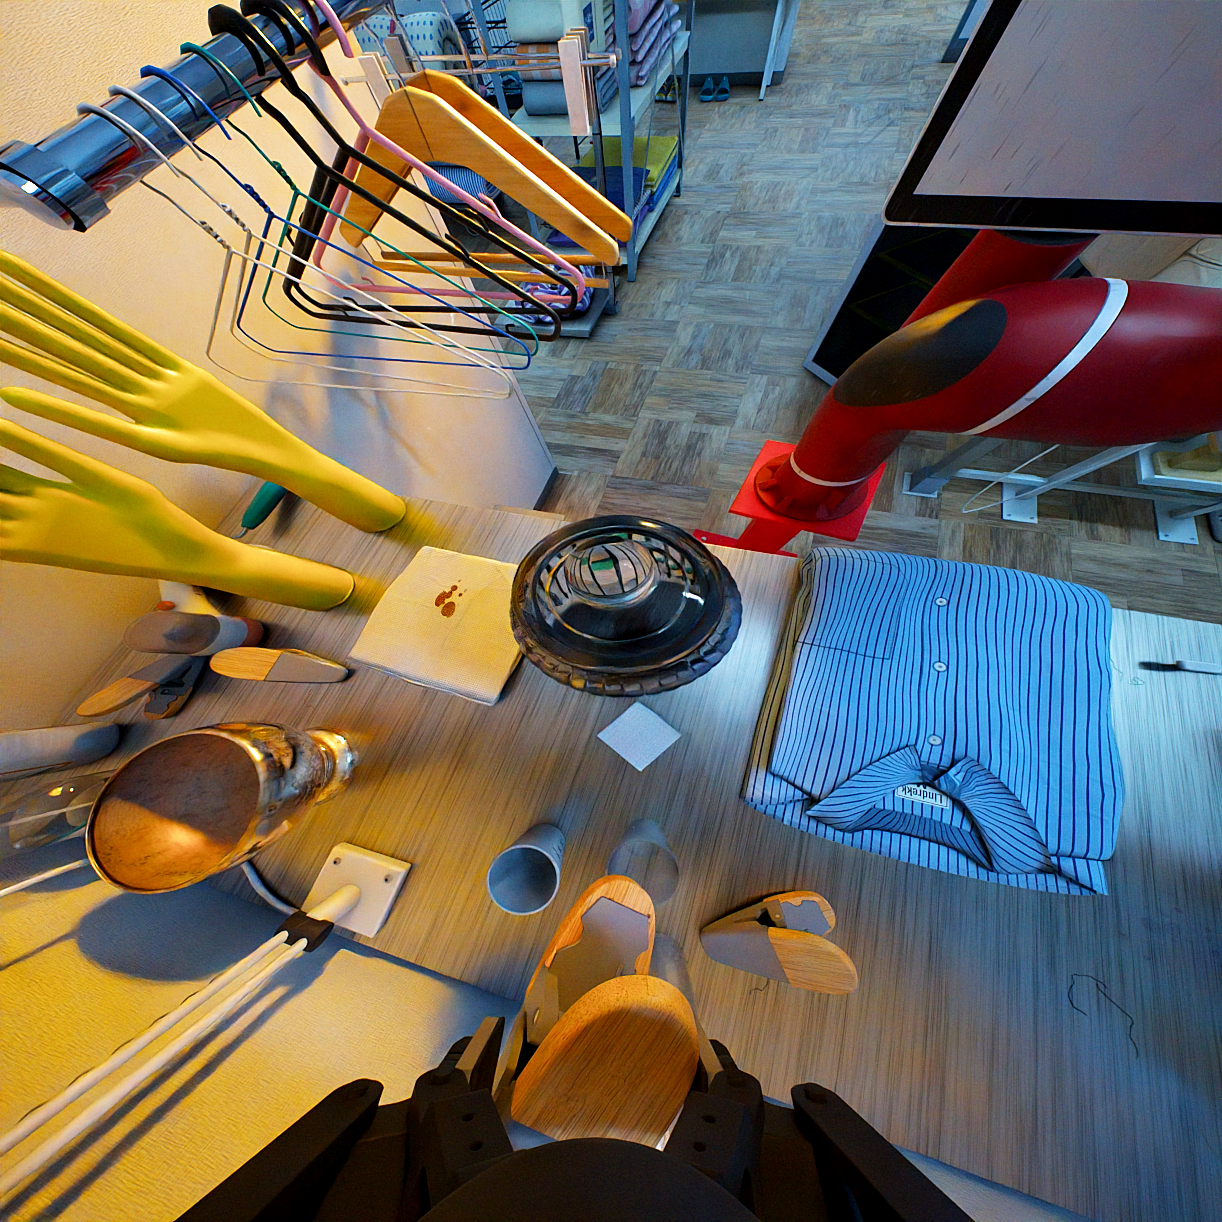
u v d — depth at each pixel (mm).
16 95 279
